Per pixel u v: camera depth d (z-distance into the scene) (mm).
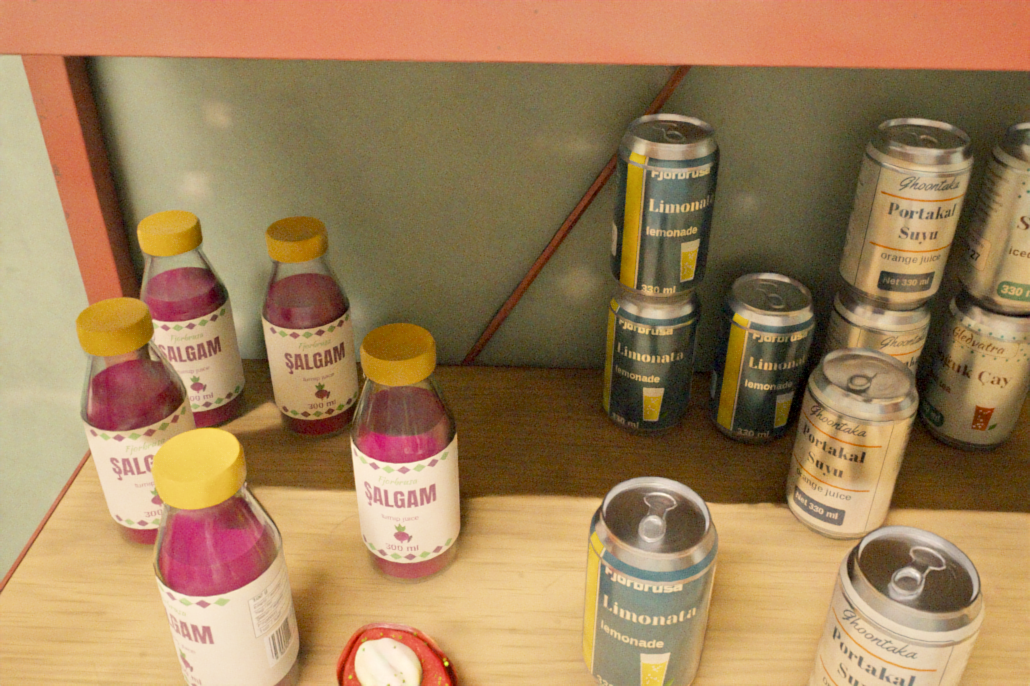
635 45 232
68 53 240
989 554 605
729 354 665
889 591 434
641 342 654
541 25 230
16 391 836
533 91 668
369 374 516
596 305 759
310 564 597
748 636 550
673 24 228
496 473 670
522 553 605
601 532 469
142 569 594
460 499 648
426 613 564
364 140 694
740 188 699
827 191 697
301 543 613
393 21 231
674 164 582
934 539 460
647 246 614
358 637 522
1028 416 726
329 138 695
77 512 637
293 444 697
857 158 683
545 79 663
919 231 596
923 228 595
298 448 693
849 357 595
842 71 650
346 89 674
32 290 779
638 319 648
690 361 675
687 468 675
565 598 574
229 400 705
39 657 537
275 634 482
